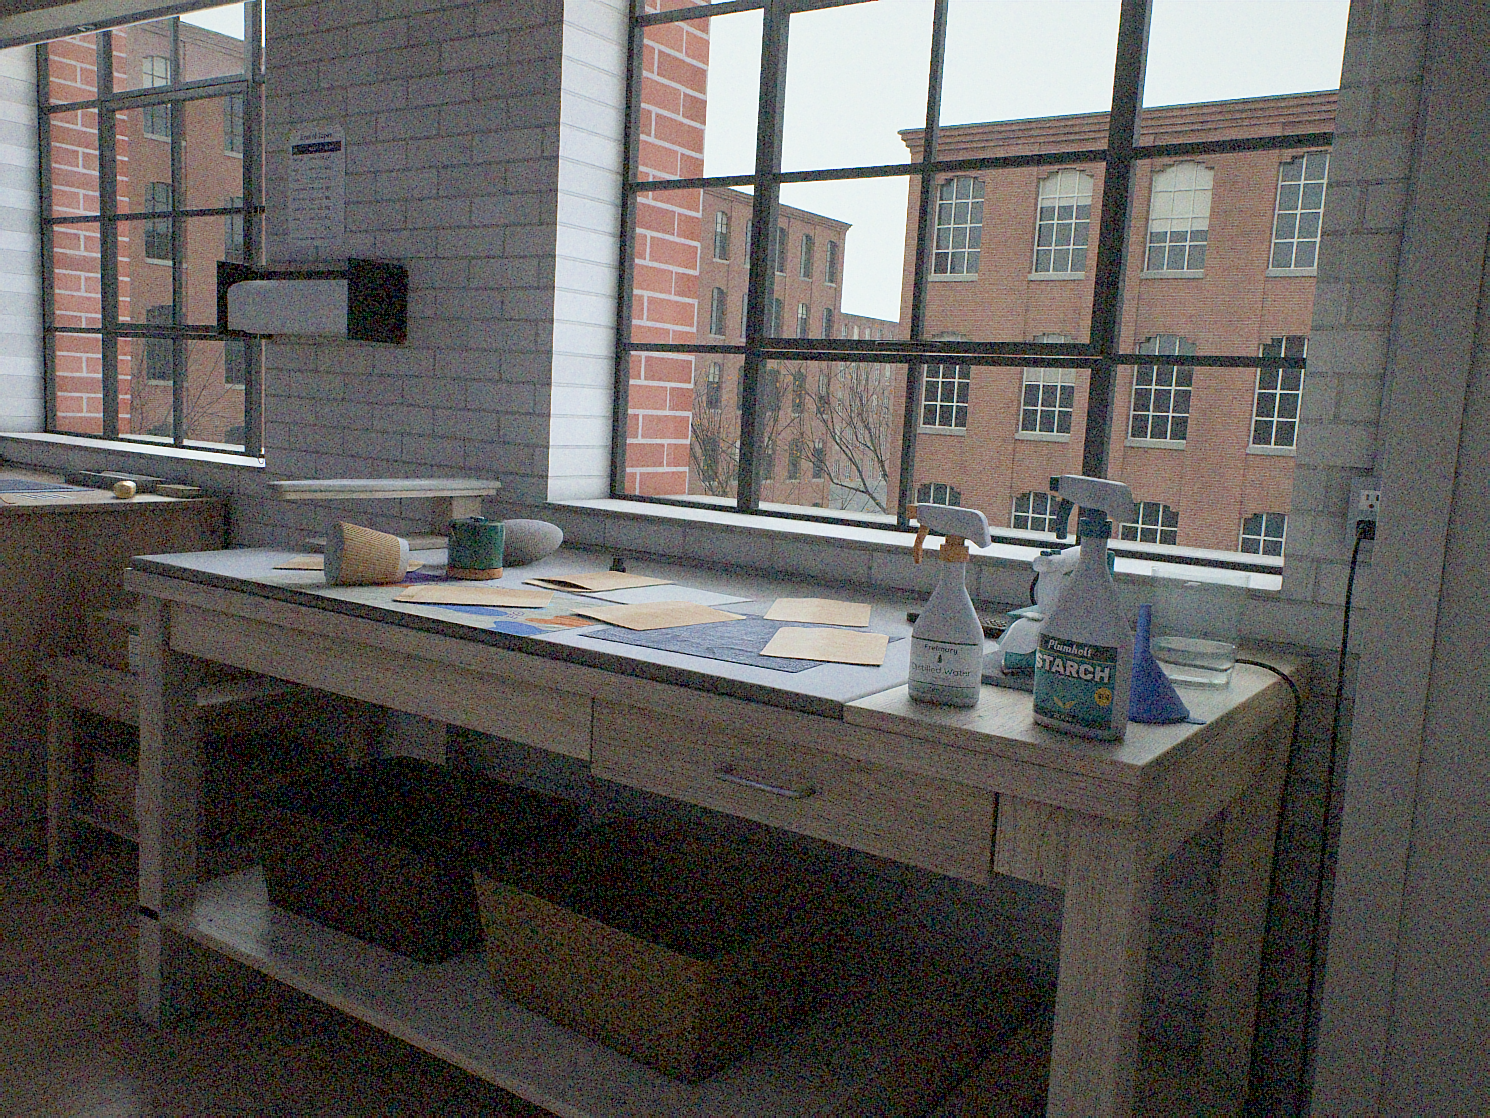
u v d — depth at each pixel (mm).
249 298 3064
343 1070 2211
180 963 2337
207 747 3097
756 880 2143
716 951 2183
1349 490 1837
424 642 1802
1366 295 1808
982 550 2217
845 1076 1851
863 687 1500
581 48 2667
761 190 2615
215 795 2812
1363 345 1814
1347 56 1802
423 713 1874
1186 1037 2030
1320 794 1889
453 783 2559
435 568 2290
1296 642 1892
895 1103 1654
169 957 2317
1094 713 1306
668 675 1558
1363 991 1482
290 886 2299
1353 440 1830
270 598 2011
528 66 2680
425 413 2939
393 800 2611
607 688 1611
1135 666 1434
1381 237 1792
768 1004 1903
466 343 2846
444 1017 1959
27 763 3038
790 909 2098
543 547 2368
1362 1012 1484
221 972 2549
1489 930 1412
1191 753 1373
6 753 2996
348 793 2521
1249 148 2078
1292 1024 1936
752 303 2644
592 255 2766
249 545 3361
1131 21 2166
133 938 2682
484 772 2912
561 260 2689
